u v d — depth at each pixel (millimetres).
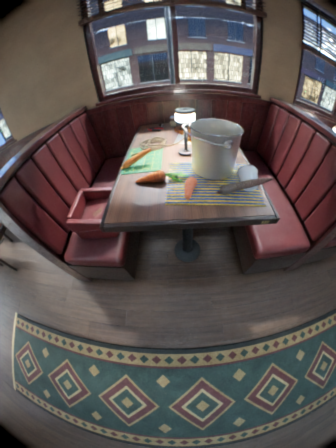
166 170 783
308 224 814
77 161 1027
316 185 723
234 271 1197
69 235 1010
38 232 658
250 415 470
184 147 852
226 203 622
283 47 549
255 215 583
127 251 1001
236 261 1246
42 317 960
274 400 509
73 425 341
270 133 1146
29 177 594
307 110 978
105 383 689
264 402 521
